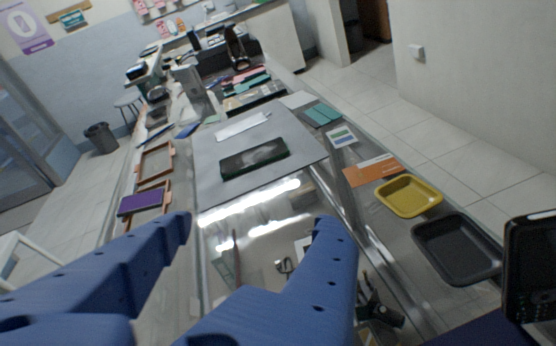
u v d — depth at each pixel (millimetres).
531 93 1457
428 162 1885
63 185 3416
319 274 70
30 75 3489
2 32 3245
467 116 1930
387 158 524
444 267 342
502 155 1742
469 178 1687
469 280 312
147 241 85
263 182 578
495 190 1572
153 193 656
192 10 3563
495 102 1679
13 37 3287
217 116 922
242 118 846
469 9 1589
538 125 1491
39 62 3451
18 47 3339
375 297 319
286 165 599
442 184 1713
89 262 74
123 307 75
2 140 3012
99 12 3362
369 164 526
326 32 3563
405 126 2258
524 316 271
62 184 3414
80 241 2414
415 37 2090
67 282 66
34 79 3517
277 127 737
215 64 1357
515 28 1399
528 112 1513
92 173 3425
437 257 354
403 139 2144
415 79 2290
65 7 3271
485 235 345
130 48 3598
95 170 3467
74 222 2682
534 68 1392
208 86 1181
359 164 535
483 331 286
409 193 444
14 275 2330
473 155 1813
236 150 711
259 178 593
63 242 2481
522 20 1354
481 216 1480
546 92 1386
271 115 802
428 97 2231
